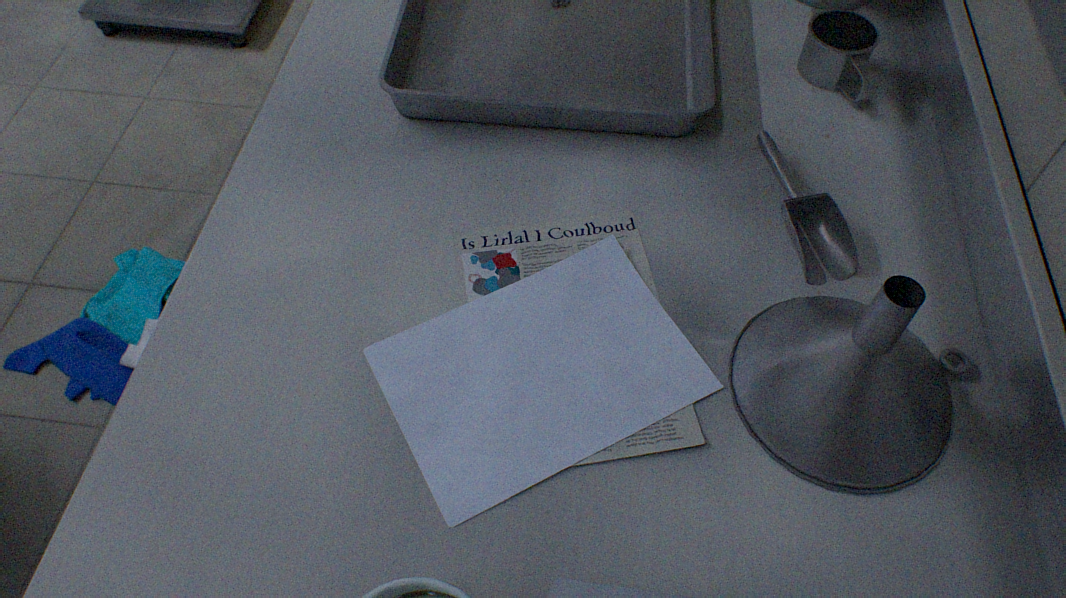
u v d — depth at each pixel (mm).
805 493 500
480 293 587
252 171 658
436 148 675
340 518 488
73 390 1510
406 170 660
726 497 498
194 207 1798
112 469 505
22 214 1781
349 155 670
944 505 496
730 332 570
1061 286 520
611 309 579
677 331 568
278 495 496
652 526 487
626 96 715
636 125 672
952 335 570
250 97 2015
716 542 481
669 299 586
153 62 2092
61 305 1639
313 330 567
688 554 477
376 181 652
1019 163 590
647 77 730
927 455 501
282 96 712
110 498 494
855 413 488
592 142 681
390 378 545
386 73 676
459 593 440
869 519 490
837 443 493
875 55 753
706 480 504
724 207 639
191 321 571
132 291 1608
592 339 564
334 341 562
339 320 573
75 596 460
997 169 583
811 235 622
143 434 519
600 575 469
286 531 483
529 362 552
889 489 498
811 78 722
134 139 1924
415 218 630
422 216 631
